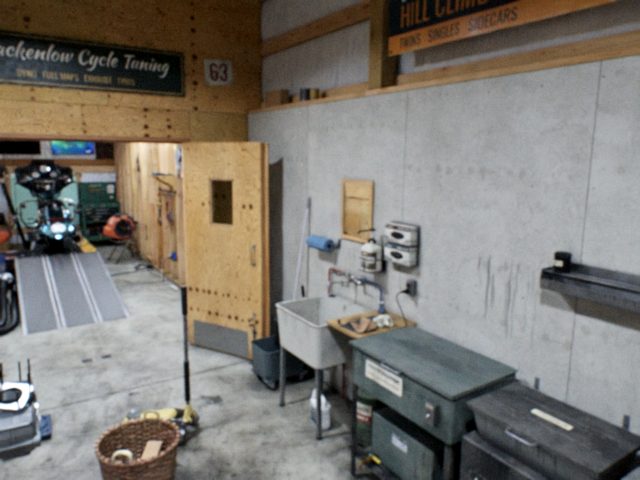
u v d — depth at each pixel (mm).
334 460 3199
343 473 3069
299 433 3505
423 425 2438
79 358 4746
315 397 3612
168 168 7347
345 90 3948
